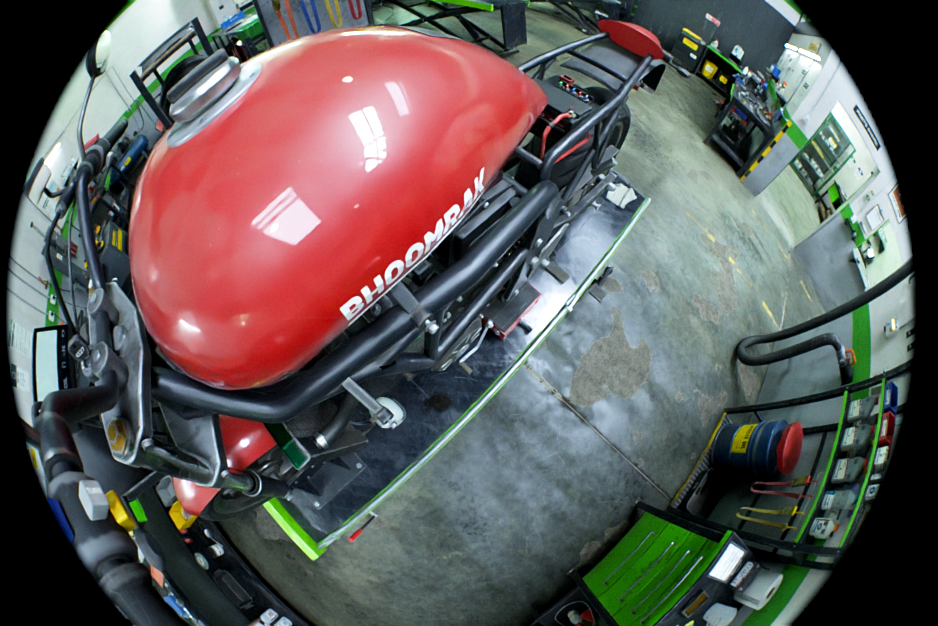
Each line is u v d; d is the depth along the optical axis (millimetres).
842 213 937
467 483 1464
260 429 488
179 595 380
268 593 982
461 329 572
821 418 685
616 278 1806
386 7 3661
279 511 839
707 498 1286
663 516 1066
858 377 433
